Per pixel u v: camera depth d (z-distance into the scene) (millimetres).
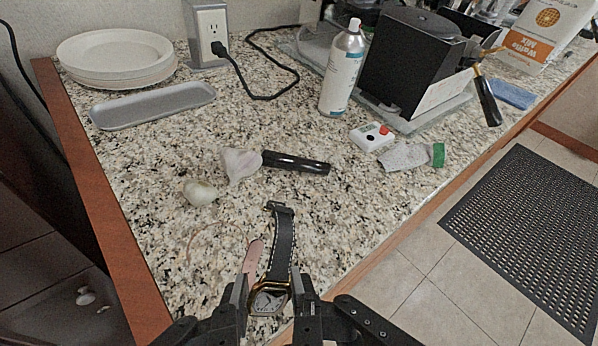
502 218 1681
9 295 436
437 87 583
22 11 535
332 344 1080
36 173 456
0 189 327
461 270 1396
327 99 565
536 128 2511
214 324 123
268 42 832
